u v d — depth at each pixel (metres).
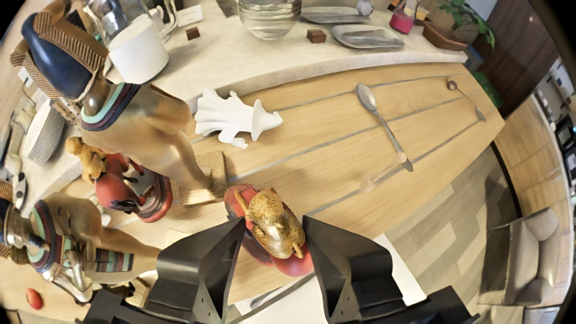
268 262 0.234
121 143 0.090
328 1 0.417
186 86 0.290
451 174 0.309
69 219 0.066
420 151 0.323
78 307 0.162
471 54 1.266
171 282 0.060
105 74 0.313
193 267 0.063
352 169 0.301
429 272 0.945
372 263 0.067
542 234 0.446
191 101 0.287
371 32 0.373
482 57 1.223
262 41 0.343
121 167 0.190
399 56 0.378
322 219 0.271
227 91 0.306
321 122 0.331
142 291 0.200
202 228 0.257
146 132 0.095
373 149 0.317
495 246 0.981
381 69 0.405
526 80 0.770
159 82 0.296
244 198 0.147
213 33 0.358
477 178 1.219
